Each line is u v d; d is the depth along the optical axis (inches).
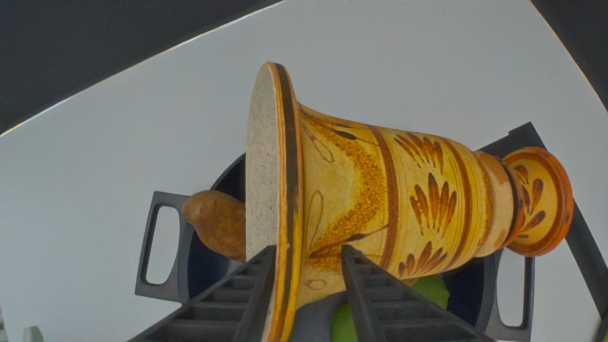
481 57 18.96
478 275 14.51
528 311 13.43
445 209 7.37
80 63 18.38
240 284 4.88
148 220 15.57
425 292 13.50
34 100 19.06
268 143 10.14
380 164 7.12
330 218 6.43
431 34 19.54
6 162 19.57
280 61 19.75
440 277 14.35
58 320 16.91
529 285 13.70
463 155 8.09
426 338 3.44
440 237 7.44
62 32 16.05
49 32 15.67
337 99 18.90
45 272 17.63
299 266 5.48
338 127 7.42
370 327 3.42
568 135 17.45
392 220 6.98
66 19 15.52
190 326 3.48
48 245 18.01
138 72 20.33
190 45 20.51
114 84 20.26
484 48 19.10
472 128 17.95
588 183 16.71
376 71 19.17
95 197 18.51
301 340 15.72
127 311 16.83
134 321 16.68
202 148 18.75
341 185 6.61
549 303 15.42
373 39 19.70
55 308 17.09
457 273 15.50
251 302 4.05
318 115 7.51
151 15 17.73
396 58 19.29
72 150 19.36
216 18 19.92
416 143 7.90
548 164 9.09
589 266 15.65
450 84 18.67
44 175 19.11
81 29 16.46
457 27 19.56
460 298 14.99
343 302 16.03
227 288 4.49
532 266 13.83
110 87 20.23
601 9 15.29
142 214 18.07
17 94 18.01
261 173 10.69
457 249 7.75
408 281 12.92
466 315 14.37
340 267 6.87
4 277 17.71
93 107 19.97
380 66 19.23
